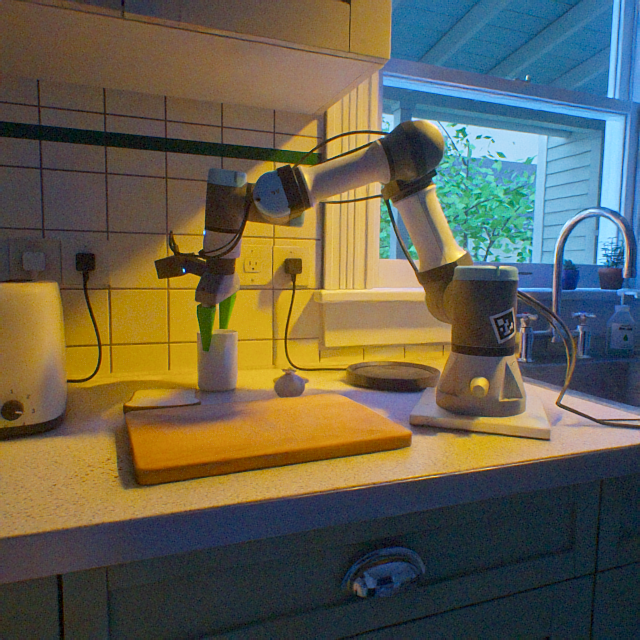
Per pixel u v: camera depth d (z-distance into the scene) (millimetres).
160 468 505
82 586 458
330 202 902
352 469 551
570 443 647
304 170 725
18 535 408
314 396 794
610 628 709
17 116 904
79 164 945
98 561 430
